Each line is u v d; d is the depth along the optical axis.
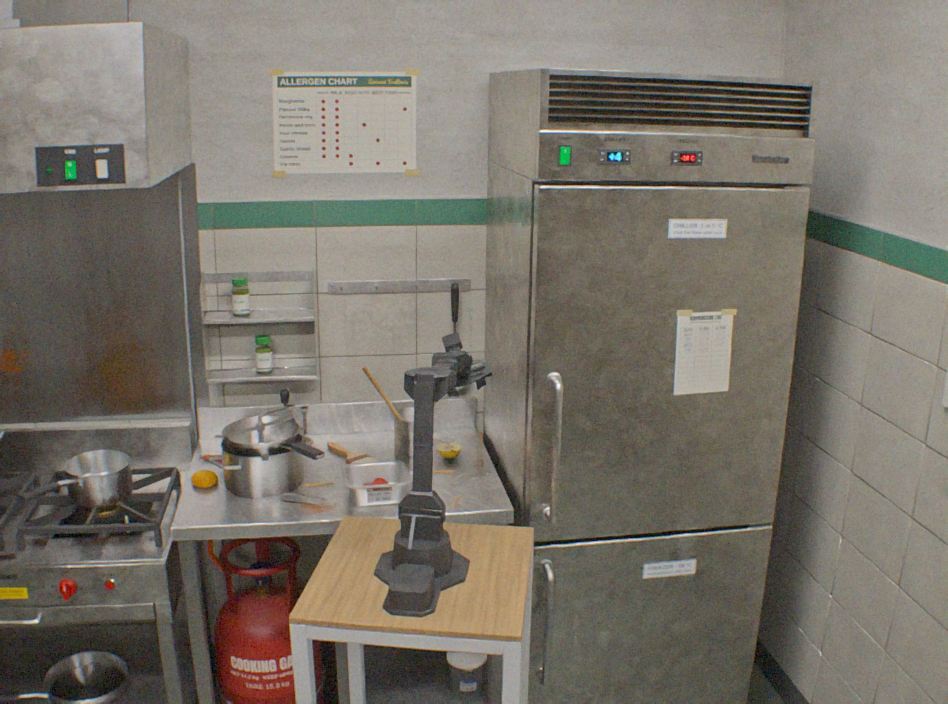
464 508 2.385
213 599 2.986
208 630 2.967
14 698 2.401
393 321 2.838
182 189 2.608
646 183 2.200
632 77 2.087
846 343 2.546
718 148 2.142
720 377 2.309
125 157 1.907
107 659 2.672
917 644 2.216
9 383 2.663
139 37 1.844
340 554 2.083
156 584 2.244
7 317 2.609
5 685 2.536
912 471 2.246
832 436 2.635
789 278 2.269
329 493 2.453
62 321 2.644
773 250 2.240
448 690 2.656
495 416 2.720
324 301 2.782
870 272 2.411
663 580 2.448
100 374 2.710
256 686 2.529
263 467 2.373
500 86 2.482
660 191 2.146
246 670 2.515
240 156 2.624
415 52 2.633
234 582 2.983
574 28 2.695
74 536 2.672
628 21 2.717
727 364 2.302
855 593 2.514
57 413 2.717
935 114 2.100
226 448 2.493
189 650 2.793
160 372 2.743
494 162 2.606
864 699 2.455
